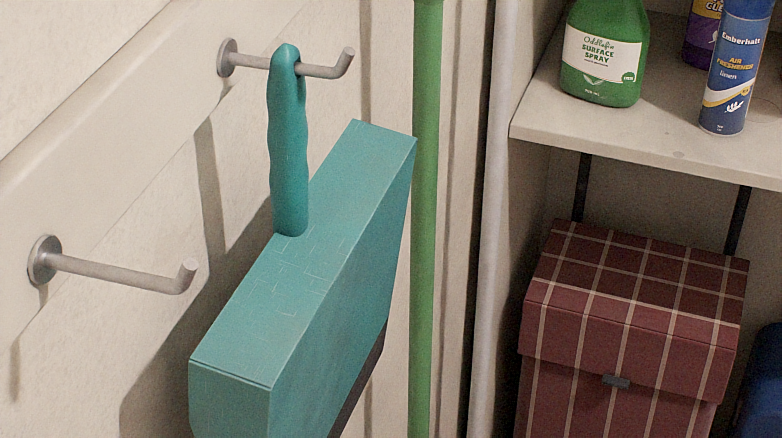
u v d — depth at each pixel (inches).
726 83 52.10
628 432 67.78
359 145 29.33
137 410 25.44
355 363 31.36
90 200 20.17
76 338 22.08
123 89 20.43
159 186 24.07
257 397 23.14
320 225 26.78
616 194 72.29
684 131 54.24
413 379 43.43
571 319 63.30
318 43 31.49
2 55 17.86
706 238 71.99
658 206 71.75
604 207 73.23
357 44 34.81
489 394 69.19
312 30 30.81
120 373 24.23
